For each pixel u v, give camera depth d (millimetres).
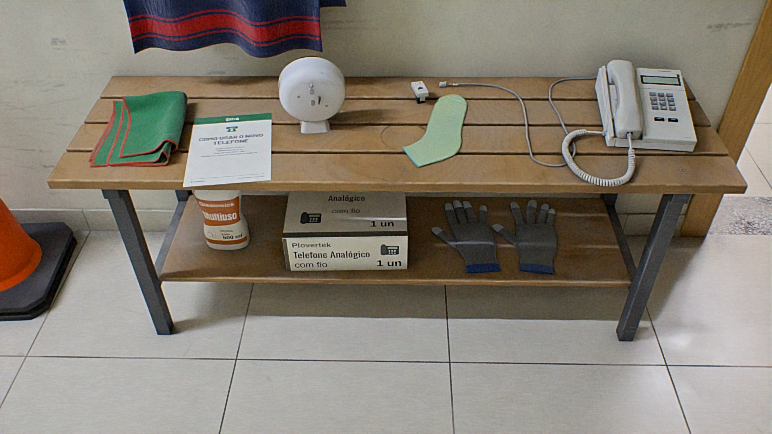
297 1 1247
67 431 1304
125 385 1380
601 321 1492
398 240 1352
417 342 1454
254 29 1247
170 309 1531
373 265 1398
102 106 1339
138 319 1510
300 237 1345
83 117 1509
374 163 1190
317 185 1158
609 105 1250
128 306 1539
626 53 1373
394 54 1387
